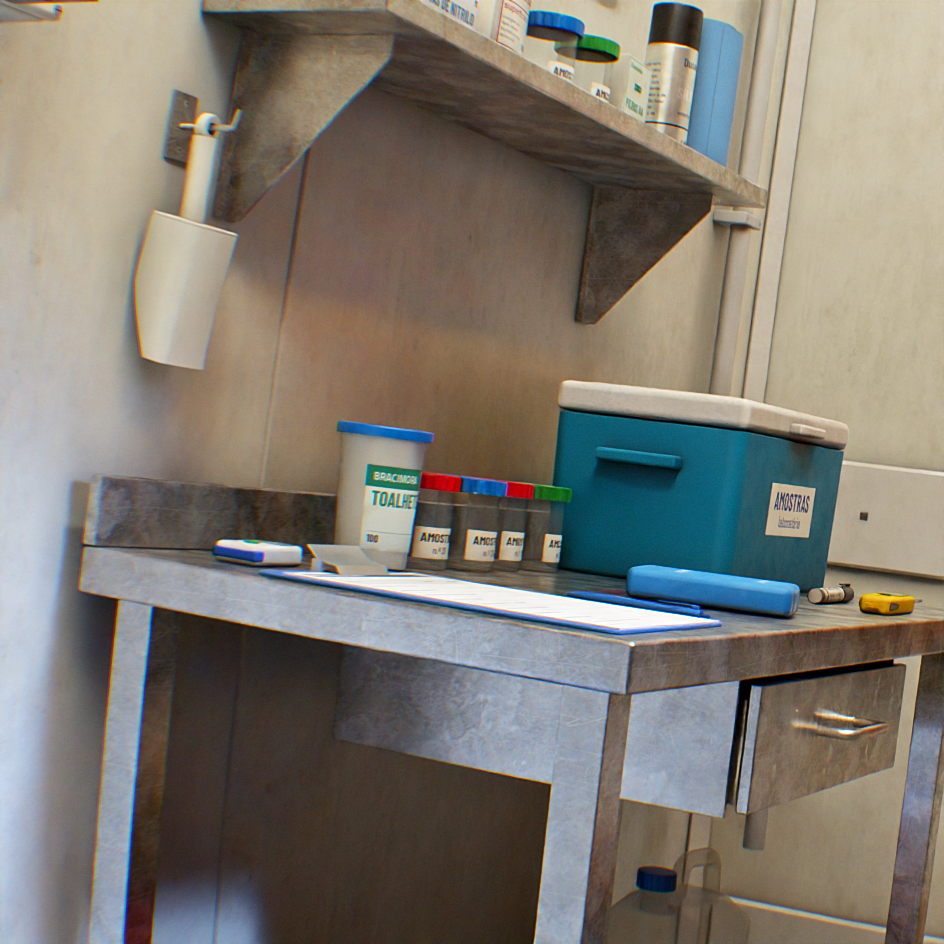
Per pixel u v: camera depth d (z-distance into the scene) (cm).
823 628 169.4
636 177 221.2
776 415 209.1
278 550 152.7
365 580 146.0
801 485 219.2
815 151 288.7
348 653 171.1
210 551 159.8
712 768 158.8
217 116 159.8
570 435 208.3
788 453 214.0
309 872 186.4
